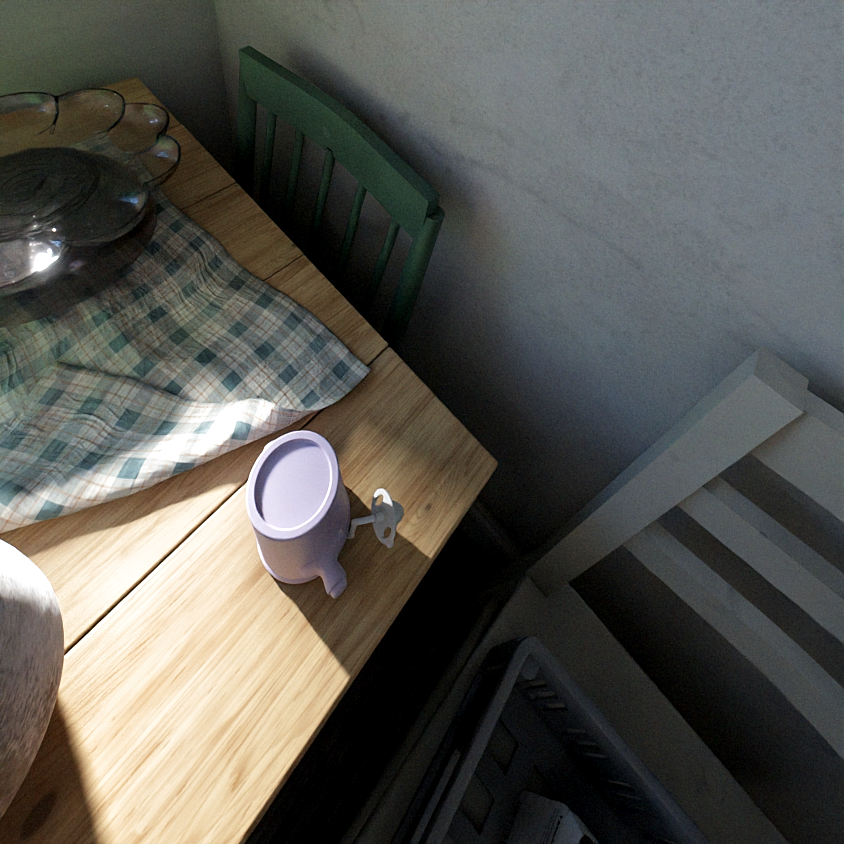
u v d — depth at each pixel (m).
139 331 0.489
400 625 0.869
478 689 0.513
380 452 0.445
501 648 0.500
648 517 0.446
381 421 0.464
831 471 0.338
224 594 0.357
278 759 0.306
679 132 0.382
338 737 0.763
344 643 0.349
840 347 0.362
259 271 0.564
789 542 0.382
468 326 0.705
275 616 0.353
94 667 0.321
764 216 0.363
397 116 0.626
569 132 0.453
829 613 0.374
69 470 0.385
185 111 0.944
